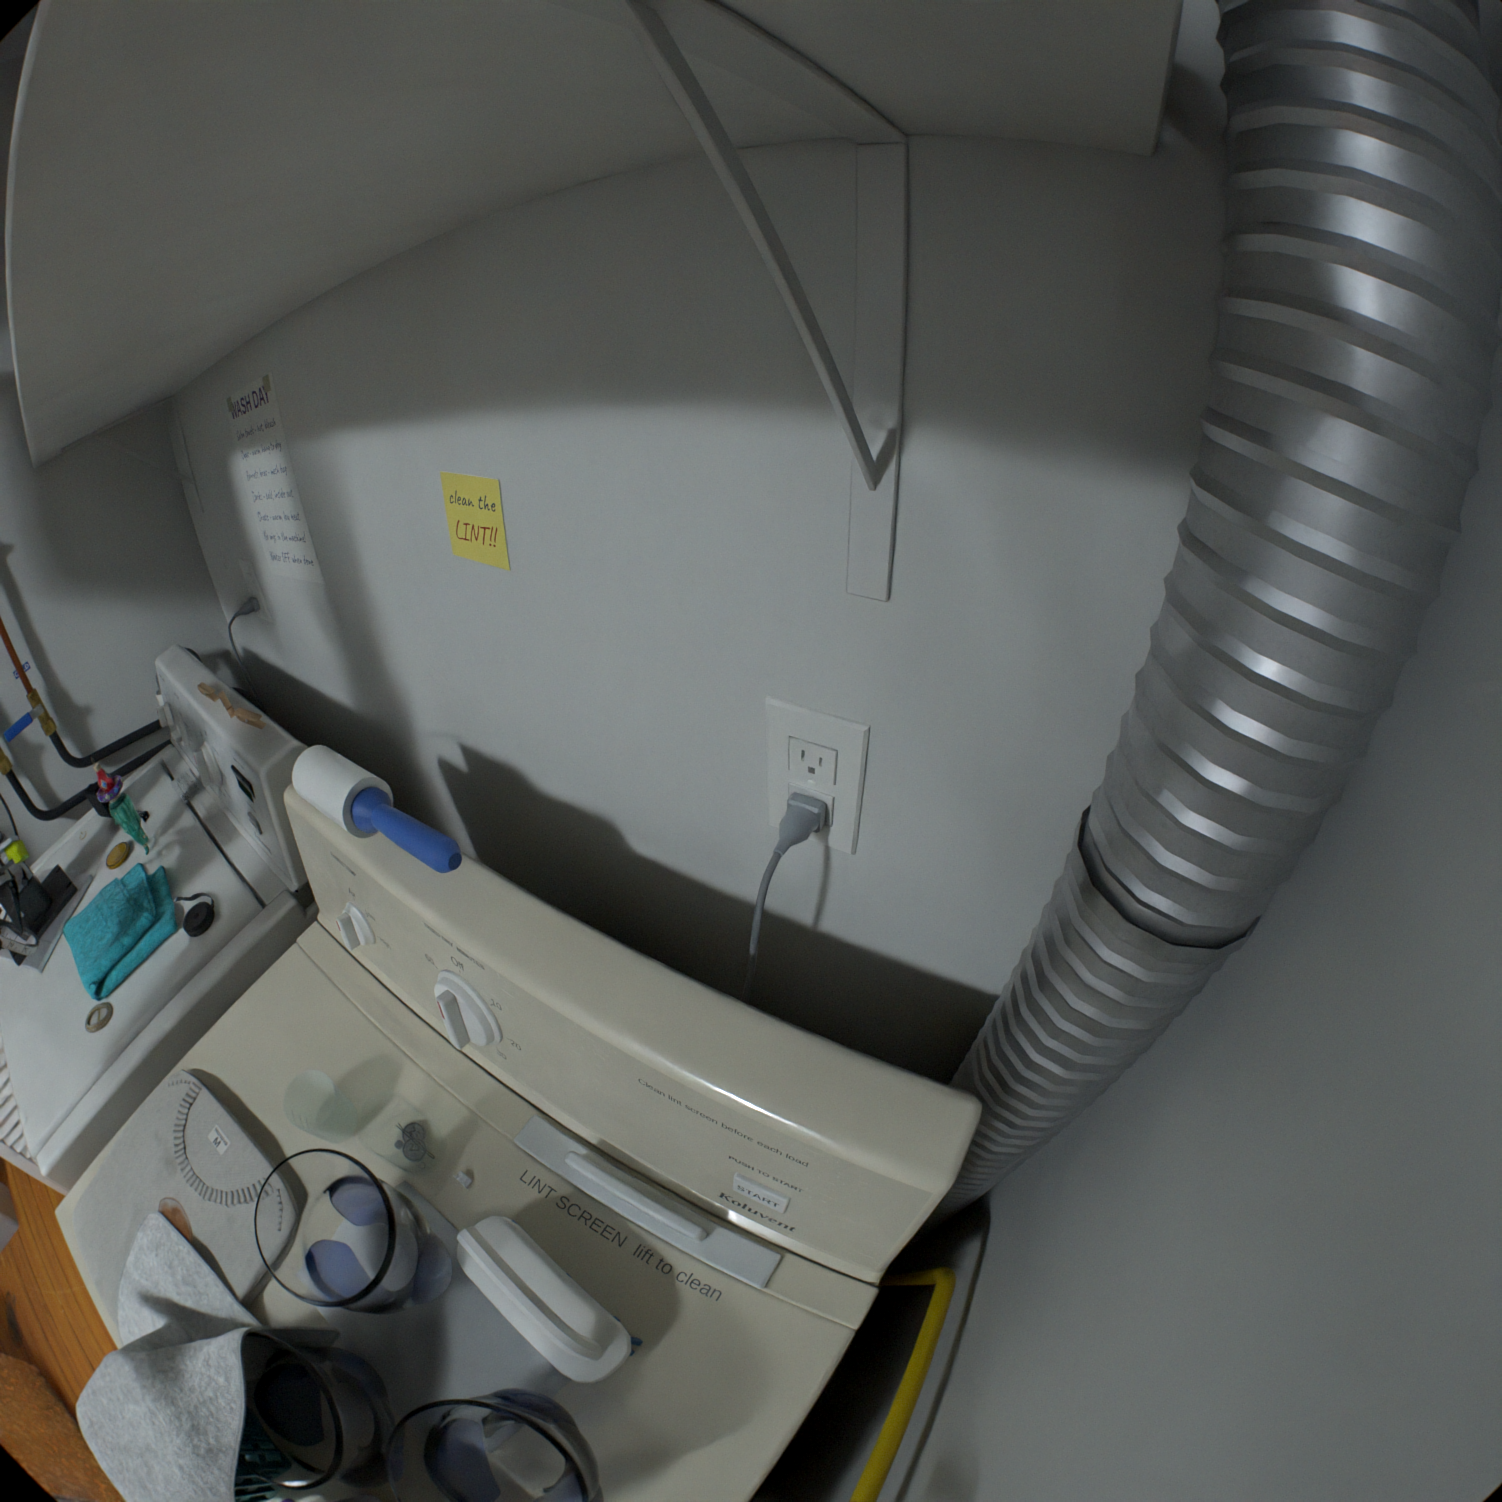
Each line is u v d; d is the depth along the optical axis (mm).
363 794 450
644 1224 379
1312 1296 83
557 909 437
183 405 646
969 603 311
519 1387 262
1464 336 68
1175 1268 165
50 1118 294
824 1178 314
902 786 401
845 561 332
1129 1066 308
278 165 104
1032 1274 314
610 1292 337
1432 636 142
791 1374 289
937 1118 306
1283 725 160
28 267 54
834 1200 320
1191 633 182
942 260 217
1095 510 253
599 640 459
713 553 369
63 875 559
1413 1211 67
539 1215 382
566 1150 423
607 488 376
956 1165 285
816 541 333
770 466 319
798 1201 339
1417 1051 99
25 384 145
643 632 433
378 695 727
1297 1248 104
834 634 362
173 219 98
